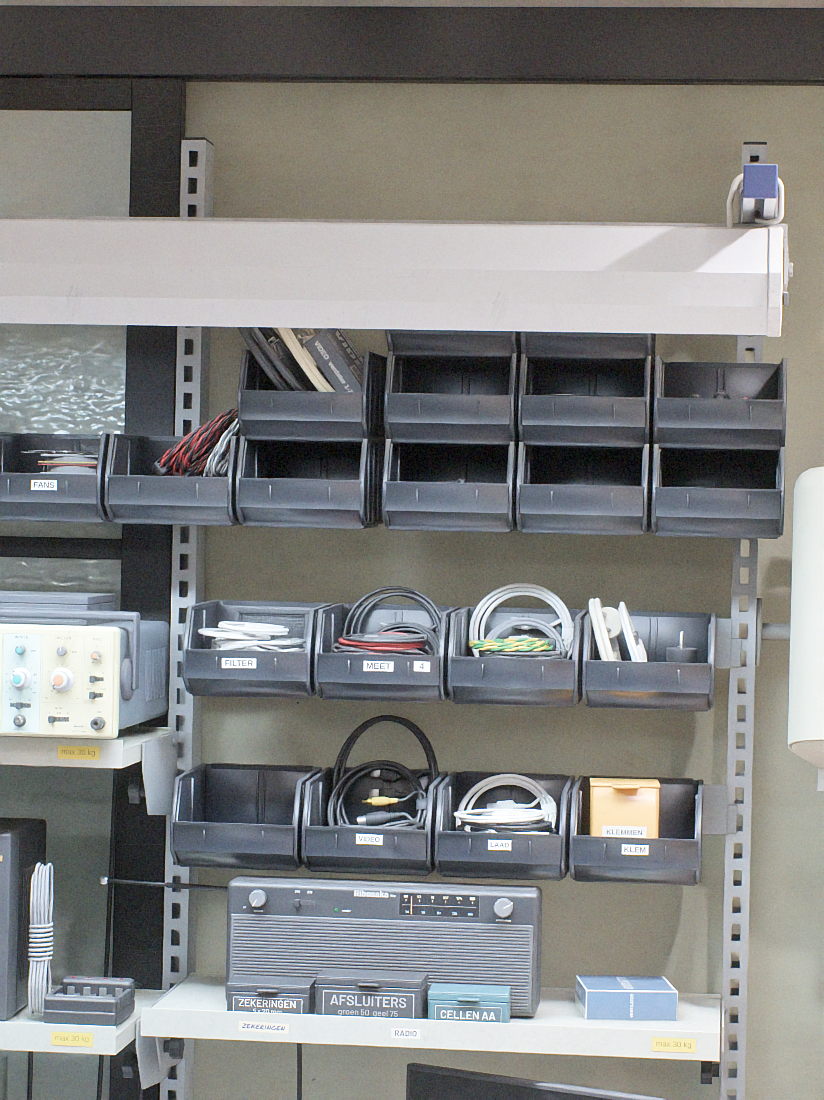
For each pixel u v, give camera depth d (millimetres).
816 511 3037
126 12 3488
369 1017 3106
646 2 3386
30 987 3207
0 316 2761
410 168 3513
